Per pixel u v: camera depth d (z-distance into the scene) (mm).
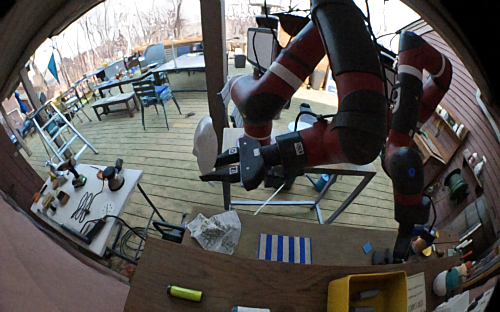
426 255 453
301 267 222
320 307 184
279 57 357
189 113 2871
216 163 403
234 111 1291
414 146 1658
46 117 1606
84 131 2939
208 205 1732
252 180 322
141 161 2159
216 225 627
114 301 317
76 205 878
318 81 3501
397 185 259
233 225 609
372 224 1505
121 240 1485
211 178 385
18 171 741
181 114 2867
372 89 143
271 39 371
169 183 1914
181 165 2078
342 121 183
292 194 1786
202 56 3280
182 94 3467
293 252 559
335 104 3276
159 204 1748
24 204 842
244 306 195
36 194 928
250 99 441
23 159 783
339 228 601
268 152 337
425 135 1206
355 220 1556
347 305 139
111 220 819
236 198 1774
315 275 213
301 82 381
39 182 1023
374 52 124
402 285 139
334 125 203
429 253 456
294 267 223
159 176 1983
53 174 980
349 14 110
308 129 306
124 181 981
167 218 1648
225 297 203
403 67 211
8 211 360
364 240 557
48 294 127
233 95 522
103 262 1343
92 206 874
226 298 202
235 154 379
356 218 1569
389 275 157
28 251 203
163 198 1793
